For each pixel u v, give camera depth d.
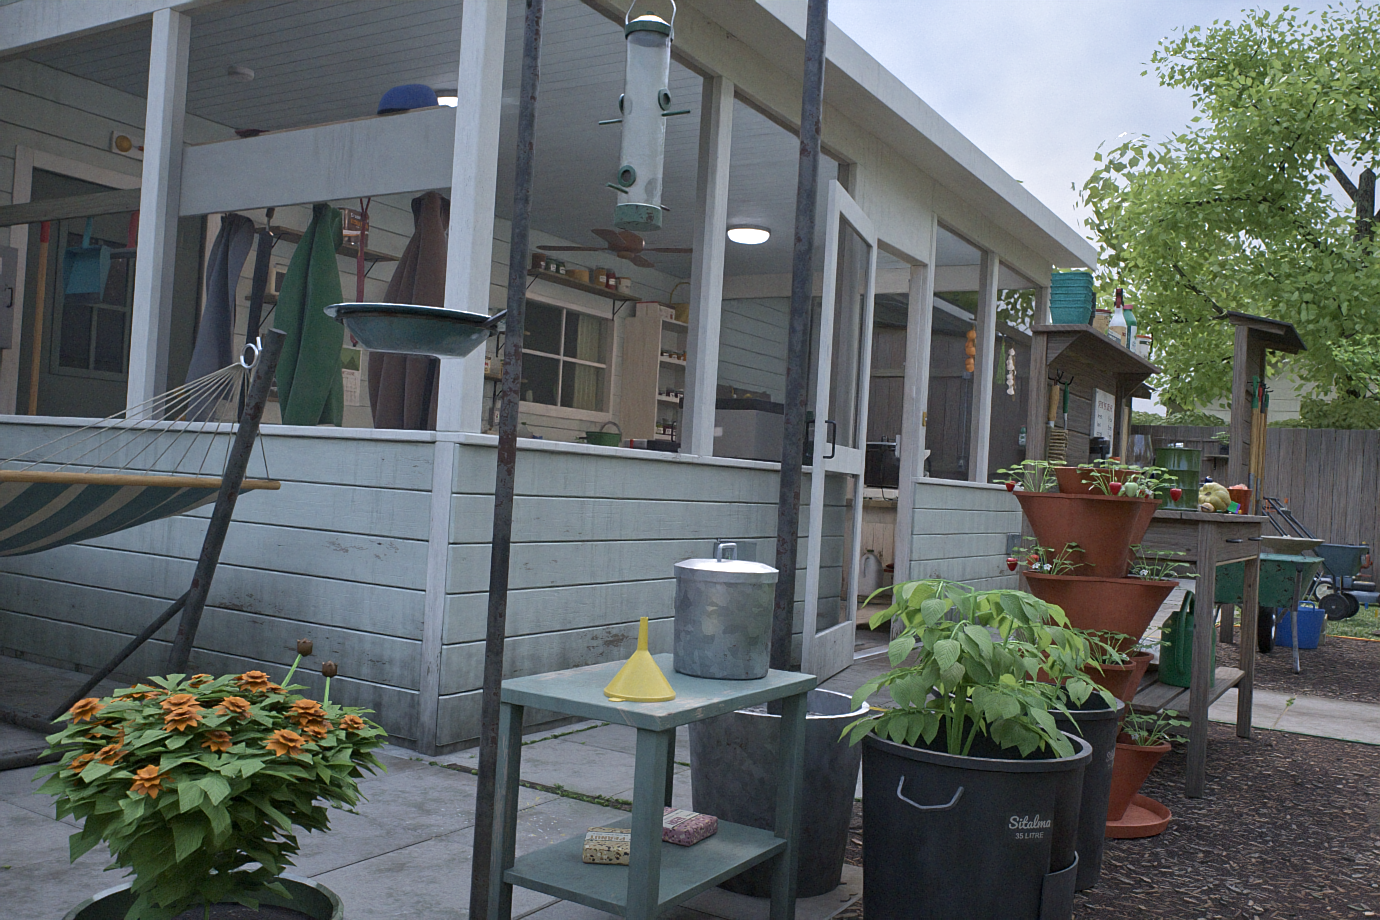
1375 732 4.534
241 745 1.209
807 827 2.308
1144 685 3.785
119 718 1.327
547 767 3.235
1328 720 4.744
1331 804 3.331
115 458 4.110
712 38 4.342
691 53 4.224
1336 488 13.308
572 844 2.065
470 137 3.313
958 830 1.936
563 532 3.703
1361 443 13.201
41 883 2.162
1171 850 2.803
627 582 4.023
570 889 1.840
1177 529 3.397
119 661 3.065
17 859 2.279
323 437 3.594
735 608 2.088
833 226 4.666
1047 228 7.278
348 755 1.334
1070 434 3.999
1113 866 2.652
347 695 3.463
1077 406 4.065
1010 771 1.913
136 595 4.015
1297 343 7.963
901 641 1.946
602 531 3.881
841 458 5.007
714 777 2.343
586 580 3.816
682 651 2.123
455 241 3.324
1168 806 3.218
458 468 3.287
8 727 3.331
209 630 3.803
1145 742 3.060
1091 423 4.232
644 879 1.758
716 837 2.155
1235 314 7.371
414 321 1.593
